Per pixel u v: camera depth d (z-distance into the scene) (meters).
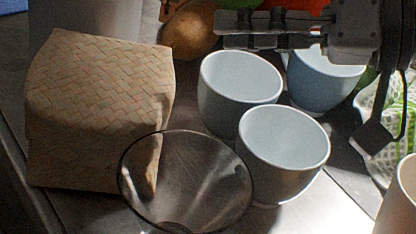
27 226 0.789
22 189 0.513
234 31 0.436
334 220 0.545
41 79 0.460
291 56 0.620
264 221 0.526
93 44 0.510
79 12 0.529
